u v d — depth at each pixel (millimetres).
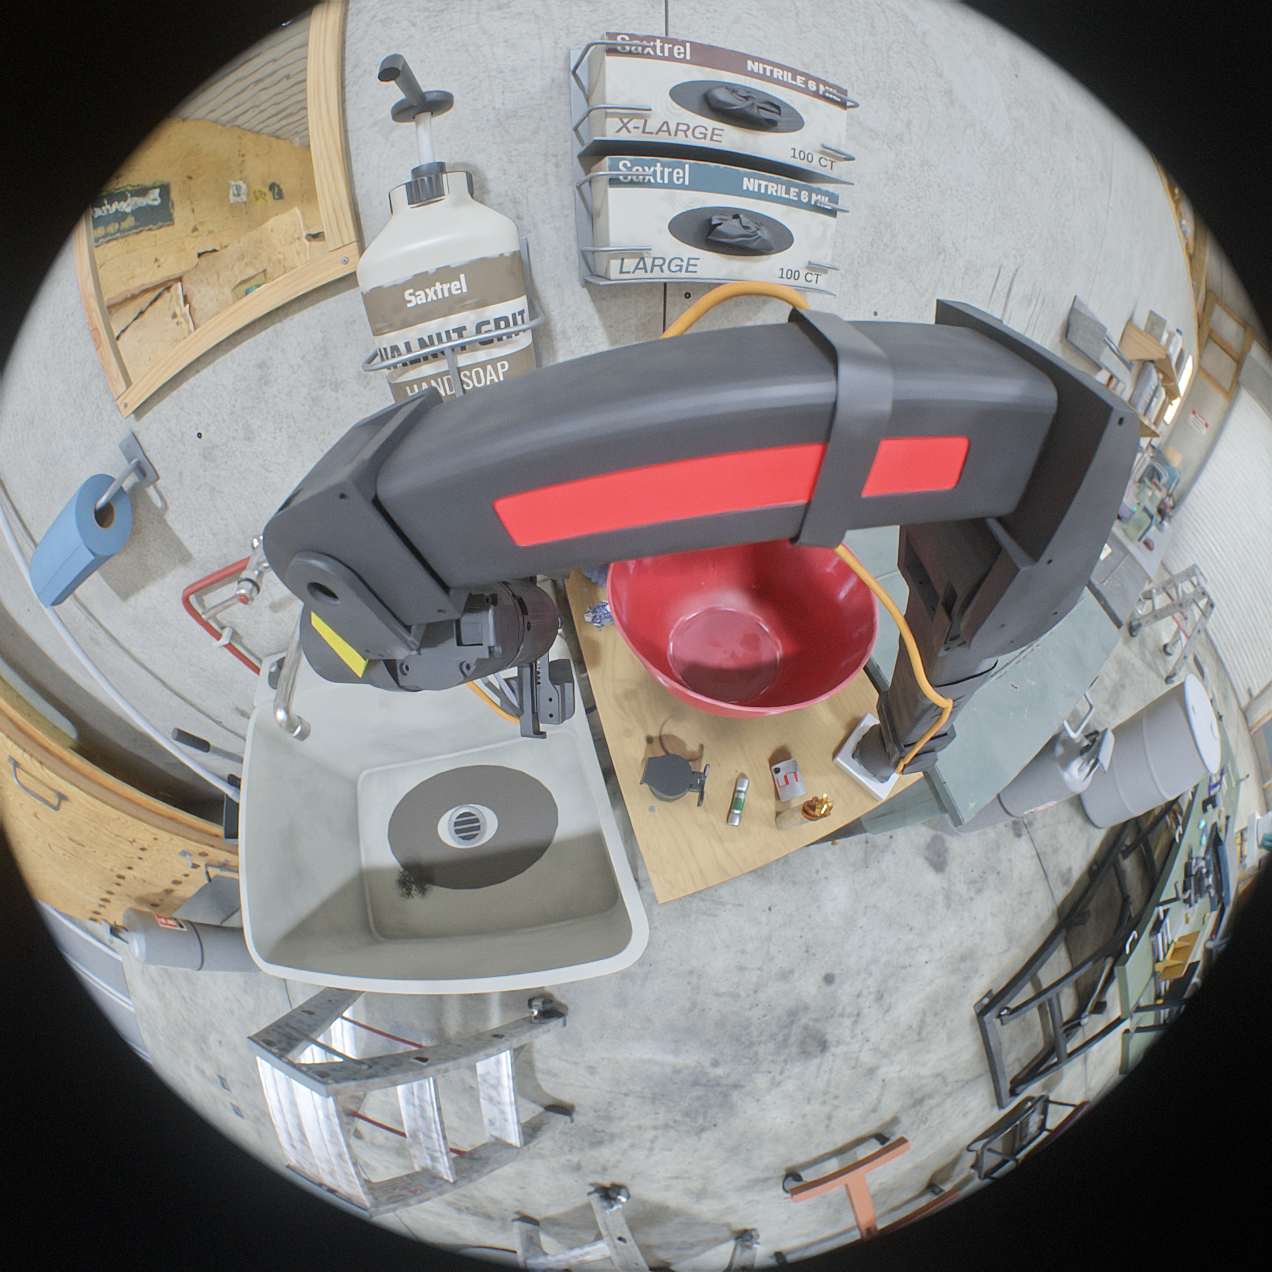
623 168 194
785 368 70
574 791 718
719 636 516
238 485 323
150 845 367
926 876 936
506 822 673
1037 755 698
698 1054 648
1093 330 367
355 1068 223
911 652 163
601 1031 707
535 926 549
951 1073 375
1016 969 583
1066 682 433
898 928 840
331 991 483
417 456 85
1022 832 942
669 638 511
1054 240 264
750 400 71
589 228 276
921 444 75
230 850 656
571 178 232
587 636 525
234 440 283
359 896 519
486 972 307
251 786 392
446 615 123
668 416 75
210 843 586
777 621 516
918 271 362
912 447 76
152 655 396
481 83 120
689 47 96
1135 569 624
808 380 68
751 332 89
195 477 278
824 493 85
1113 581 587
